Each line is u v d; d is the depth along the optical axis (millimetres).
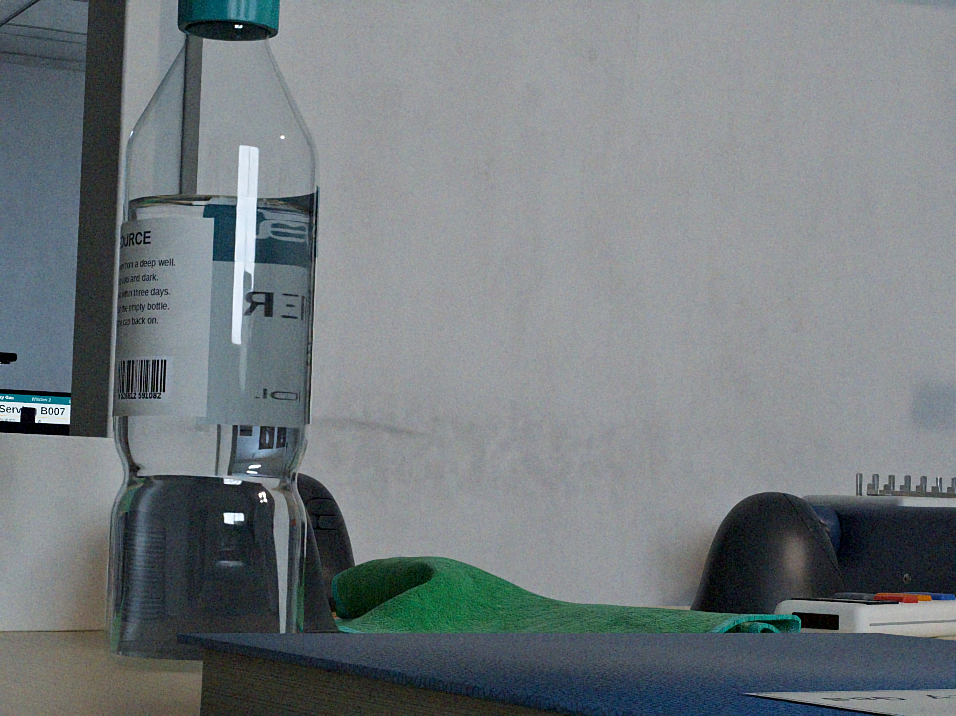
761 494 1125
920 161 1716
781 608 985
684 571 1595
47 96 9413
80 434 1472
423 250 1505
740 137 1635
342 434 1470
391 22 1501
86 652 747
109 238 1442
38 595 852
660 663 462
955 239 1730
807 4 1671
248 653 477
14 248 9314
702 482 1606
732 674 436
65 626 859
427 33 1514
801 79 1665
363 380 1479
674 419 1596
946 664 489
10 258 9304
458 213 1519
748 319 1632
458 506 1509
